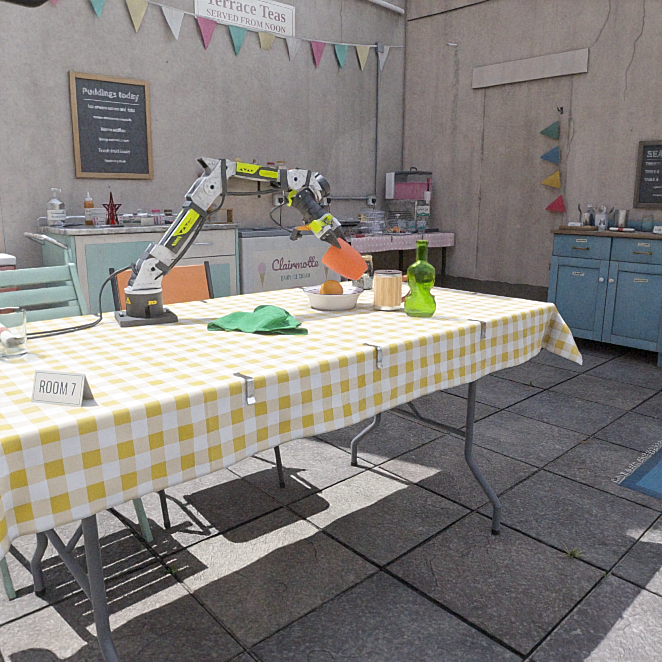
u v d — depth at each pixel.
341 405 1.123
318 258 4.208
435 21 5.016
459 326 1.392
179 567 1.625
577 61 4.124
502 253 4.872
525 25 4.400
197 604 1.473
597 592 1.513
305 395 1.059
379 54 5.071
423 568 1.629
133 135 3.729
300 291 1.928
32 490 0.751
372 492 2.065
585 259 3.881
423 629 1.389
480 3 4.659
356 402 1.157
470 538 1.777
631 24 3.823
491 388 3.222
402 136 5.489
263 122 4.405
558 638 1.351
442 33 4.982
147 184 3.863
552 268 4.072
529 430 2.626
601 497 2.018
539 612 1.442
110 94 3.581
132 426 0.840
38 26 3.237
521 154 4.602
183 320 1.456
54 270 1.841
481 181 4.921
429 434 2.584
